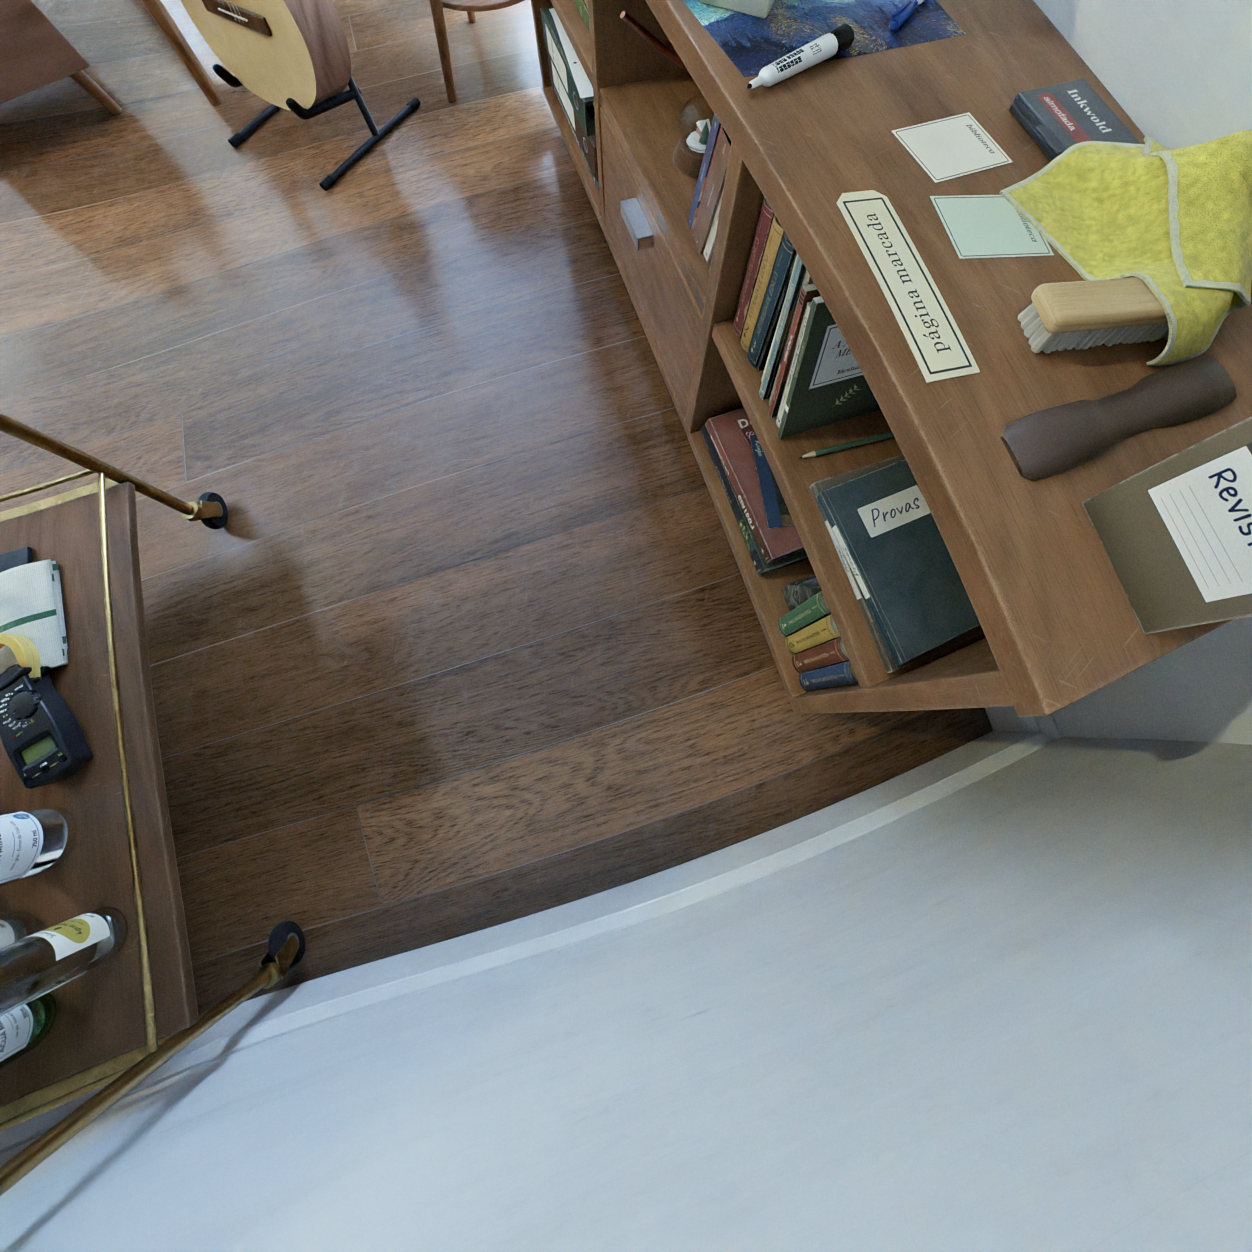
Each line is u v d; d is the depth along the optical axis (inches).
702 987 19.10
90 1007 22.69
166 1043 21.67
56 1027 22.47
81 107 50.34
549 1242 10.60
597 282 45.57
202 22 41.76
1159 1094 9.33
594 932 27.74
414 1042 21.05
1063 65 18.25
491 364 43.17
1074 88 16.99
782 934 21.22
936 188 16.09
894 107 17.09
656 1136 12.41
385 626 37.55
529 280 45.45
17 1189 20.44
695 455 38.36
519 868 33.78
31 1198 19.45
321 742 35.30
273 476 40.17
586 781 35.40
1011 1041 11.49
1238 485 9.54
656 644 37.91
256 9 38.11
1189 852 15.43
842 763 36.16
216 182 48.08
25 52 43.83
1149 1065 9.86
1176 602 11.43
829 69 17.49
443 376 42.78
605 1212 10.82
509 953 27.61
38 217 46.42
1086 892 15.70
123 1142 20.68
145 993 21.65
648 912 28.21
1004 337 14.63
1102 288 13.46
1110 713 26.92
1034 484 13.44
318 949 31.79
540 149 49.79
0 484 39.24
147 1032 21.27
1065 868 17.49
